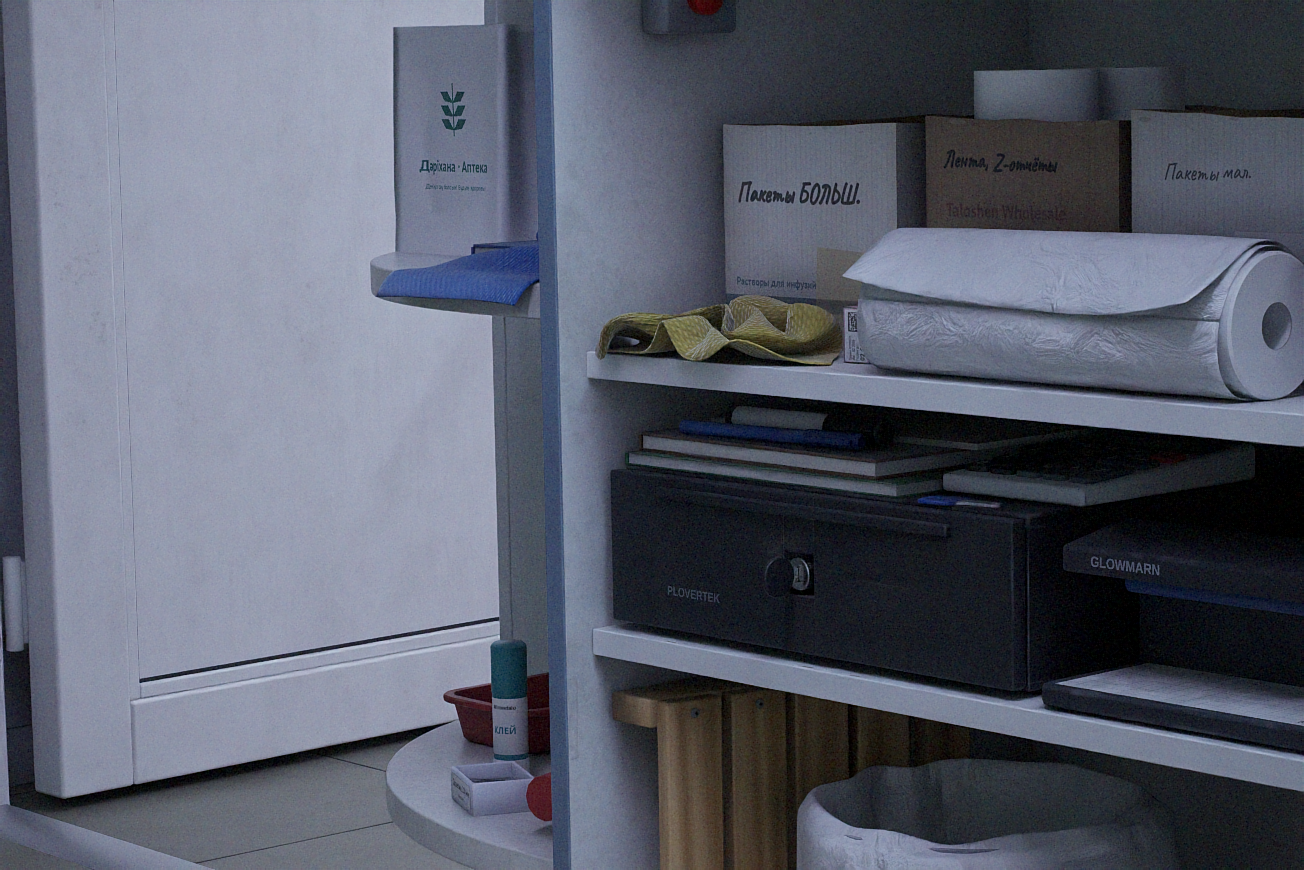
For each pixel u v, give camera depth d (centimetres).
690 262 202.8
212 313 356.1
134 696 351.4
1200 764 164.2
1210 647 174.6
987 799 200.7
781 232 197.9
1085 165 179.7
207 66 353.3
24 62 337.3
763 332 188.4
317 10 362.9
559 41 194.5
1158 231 176.3
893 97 213.4
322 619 369.6
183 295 353.3
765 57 205.6
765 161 198.4
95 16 341.1
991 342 172.5
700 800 198.8
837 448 187.9
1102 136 178.5
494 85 223.7
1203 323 161.7
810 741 202.7
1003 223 184.8
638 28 198.5
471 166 227.5
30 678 347.8
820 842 186.6
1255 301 162.2
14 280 342.6
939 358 176.0
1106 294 166.7
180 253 352.7
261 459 362.1
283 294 362.5
